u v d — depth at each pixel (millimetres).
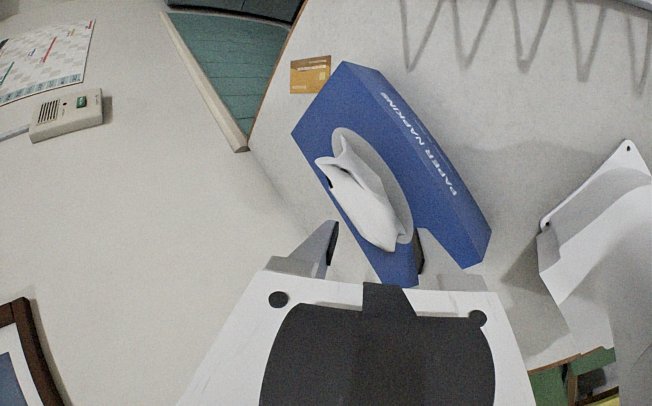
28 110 269
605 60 85
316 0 276
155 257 308
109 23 591
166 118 467
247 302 70
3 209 176
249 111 604
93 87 404
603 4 59
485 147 202
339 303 70
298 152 397
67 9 525
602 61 88
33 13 388
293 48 336
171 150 428
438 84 215
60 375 139
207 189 420
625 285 56
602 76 93
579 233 105
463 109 206
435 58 207
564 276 116
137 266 286
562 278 118
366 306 53
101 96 374
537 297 188
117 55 508
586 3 73
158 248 317
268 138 445
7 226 174
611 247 83
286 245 431
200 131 493
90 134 346
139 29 646
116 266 268
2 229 165
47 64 343
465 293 69
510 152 185
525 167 177
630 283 52
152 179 374
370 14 235
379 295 62
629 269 57
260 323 63
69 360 159
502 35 150
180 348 255
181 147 444
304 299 71
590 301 99
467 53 182
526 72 149
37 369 113
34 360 116
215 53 729
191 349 261
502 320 56
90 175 310
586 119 120
